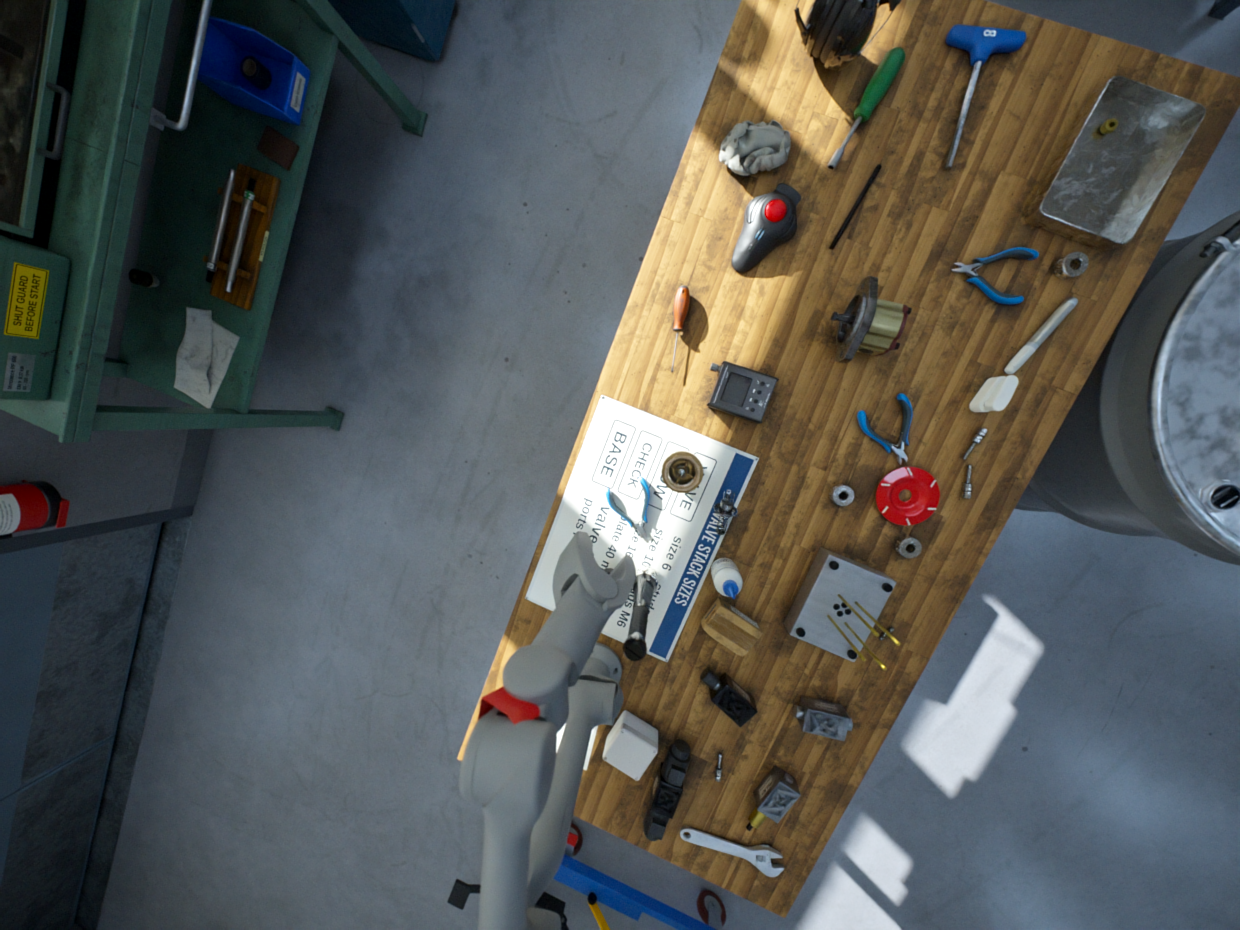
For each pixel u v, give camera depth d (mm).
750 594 811
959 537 751
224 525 1954
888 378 737
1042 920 1674
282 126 1275
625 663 859
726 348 765
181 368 1383
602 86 1535
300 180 1293
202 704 2088
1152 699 1531
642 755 818
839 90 697
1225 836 1552
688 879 1854
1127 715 1548
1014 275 695
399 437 1793
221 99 1290
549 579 858
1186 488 692
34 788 1901
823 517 777
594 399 807
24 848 1959
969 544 750
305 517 1895
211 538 1971
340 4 1469
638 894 1689
